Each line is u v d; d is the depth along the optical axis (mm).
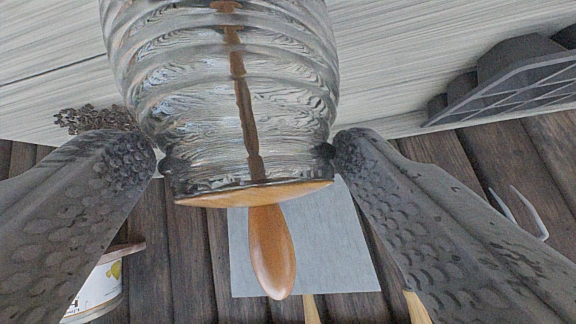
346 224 302
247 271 309
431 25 150
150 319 389
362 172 51
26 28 111
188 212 419
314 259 294
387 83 232
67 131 244
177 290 390
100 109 204
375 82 226
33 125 218
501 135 330
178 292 389
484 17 149
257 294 294
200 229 411
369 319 316
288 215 326
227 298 367
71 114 196
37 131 234
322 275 284
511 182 315
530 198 306
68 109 185
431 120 288
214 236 398
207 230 421
